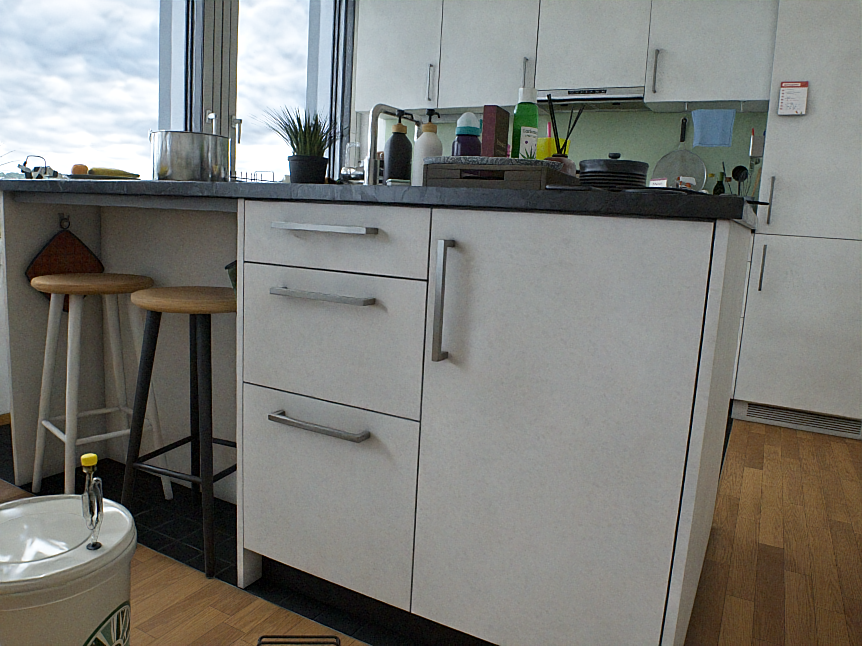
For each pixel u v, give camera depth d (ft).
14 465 6.045
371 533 4.025
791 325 9.074
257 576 4.788
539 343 3.351
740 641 4.322
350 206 3.819
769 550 5.635
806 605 4.778
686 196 2.881
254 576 4.757
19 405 5.983
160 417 6.393
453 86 12.225
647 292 3.060
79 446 6.599
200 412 4.743
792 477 7.415
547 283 3.293
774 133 8.897
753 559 5.466
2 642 2.763
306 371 4.126
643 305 3.076
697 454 3.031
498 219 3.381
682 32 10.196
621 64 10.718
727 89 9.984
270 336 4.241
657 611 3.206
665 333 3.041
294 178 4.962
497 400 3.503
